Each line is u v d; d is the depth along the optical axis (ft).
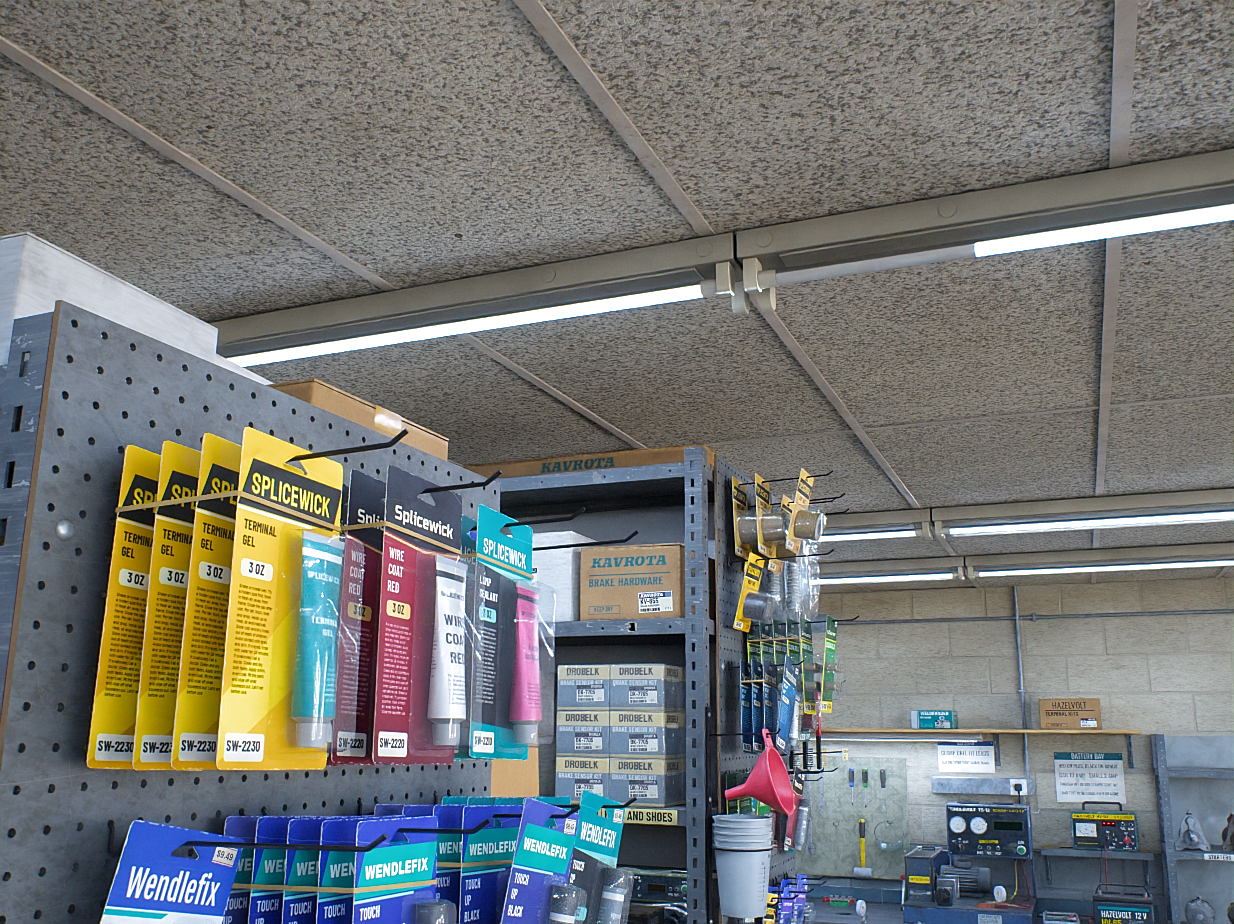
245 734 2.190
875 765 20.233
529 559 3.356
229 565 2.359
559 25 4.040
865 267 5.409
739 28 4.046
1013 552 16.152
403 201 5.397
